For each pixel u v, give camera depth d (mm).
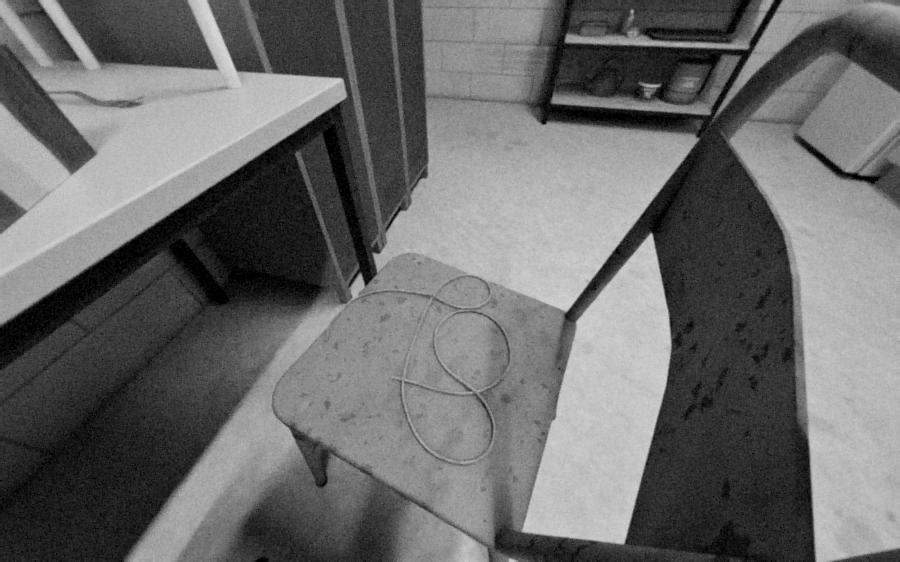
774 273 168
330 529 685
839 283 1161
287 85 466
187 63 631
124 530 690
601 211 1505
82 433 833
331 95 468
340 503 718
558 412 852
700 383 187
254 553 660
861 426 815
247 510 711
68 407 803
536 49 2306
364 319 523
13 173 235
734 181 237
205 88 461
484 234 1396
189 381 931
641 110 2049
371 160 1076
